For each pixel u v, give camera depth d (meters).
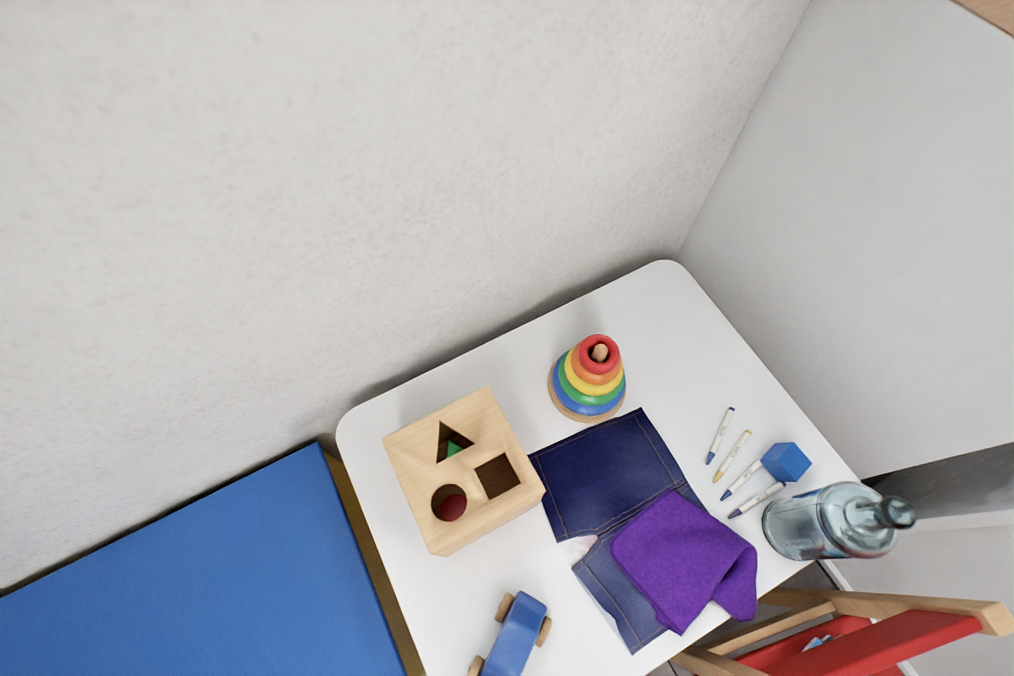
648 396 0.699
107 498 0.654
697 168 0.700
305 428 0.771
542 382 0.711
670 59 0.490
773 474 0.643
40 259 0.347
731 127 0.654
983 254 0.482
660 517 0.626
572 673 0.560
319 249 0.470
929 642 0.510
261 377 0.598
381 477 0.656
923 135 0.482
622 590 0.586
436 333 0.726
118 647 0.664
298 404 0.698
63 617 0.681
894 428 0.660
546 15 0.382
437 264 0.585
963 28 0.425
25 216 0.320
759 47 0.544
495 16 0.362
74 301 0.387
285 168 0.381
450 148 0.446
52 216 0.327
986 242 0.475
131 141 0.312
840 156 0.564
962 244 0.493
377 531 0.627
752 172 0.686
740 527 0.624
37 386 0.440
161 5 0.266
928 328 0.560
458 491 0.641
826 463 0.656
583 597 0.593
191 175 0.349
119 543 0.719
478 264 0.629
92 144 0.304
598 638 0.574
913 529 0.728
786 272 0.710
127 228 0.358
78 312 0.397
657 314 0.755
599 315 0.756
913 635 0.521
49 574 0.705
